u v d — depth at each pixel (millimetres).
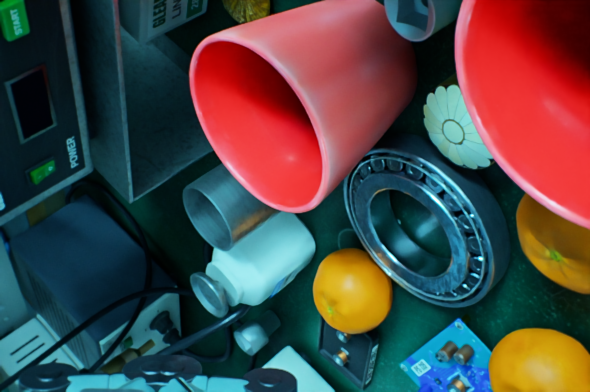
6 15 354
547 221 328
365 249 547
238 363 899
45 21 380
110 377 200
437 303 479
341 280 512
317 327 679
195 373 202
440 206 417
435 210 422
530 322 452
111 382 198
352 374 666
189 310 929
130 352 681
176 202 770
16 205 463
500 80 267
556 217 325
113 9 380
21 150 432
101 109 465
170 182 754
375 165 450
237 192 503
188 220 772
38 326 1037
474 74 260
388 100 382
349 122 356
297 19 369
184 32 573
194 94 411
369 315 514
